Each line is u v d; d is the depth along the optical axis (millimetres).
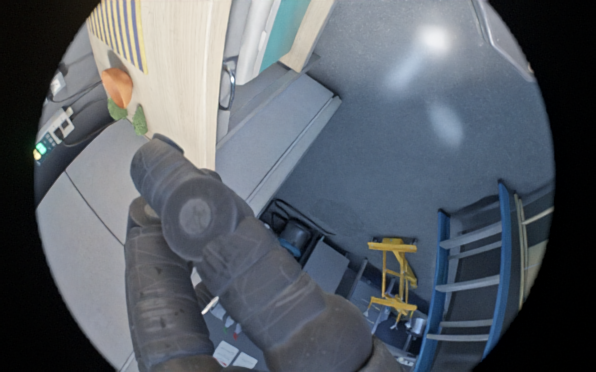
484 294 886
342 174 1700
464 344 769
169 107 431
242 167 818
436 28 691
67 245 471
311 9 710
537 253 617
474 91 775
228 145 836
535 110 597
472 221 1284
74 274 446
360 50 962
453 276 1865
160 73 355
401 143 1222
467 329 828
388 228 1883
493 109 764
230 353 2063
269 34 626
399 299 1847
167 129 523
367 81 1066
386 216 1779
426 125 1052
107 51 404
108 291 482
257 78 1044
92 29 356
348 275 2966
